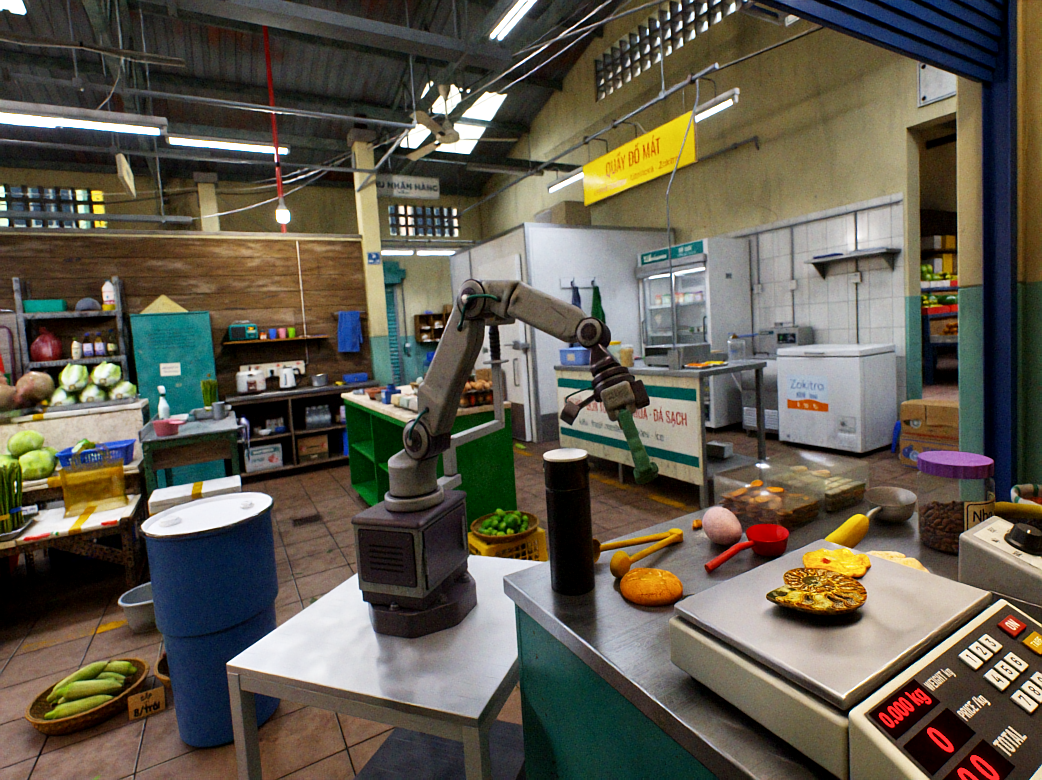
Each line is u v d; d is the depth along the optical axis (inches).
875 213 194.36
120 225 349.62
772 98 225.41
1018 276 78.29
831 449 194.53
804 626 21.66
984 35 75.02
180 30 260.14
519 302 36.91
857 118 197.01
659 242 274.14
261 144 243.99
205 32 265.30
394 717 34.68
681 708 22.26
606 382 32.65
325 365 235.67
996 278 80.15
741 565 34.44
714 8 248.28
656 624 28.51
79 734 75.18
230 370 217.36
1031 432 80.09
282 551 136.74
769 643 20.72
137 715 77.58
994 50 76.74
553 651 31.32
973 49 74.24
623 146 174.20
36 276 186.88
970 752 16.51
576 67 339.01
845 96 199.97
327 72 306.39
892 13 63.59
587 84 331.00
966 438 85.59
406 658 38.84
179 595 67.17
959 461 33.76
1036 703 18.29
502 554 121.78
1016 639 20.93
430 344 457.90
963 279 84.06
